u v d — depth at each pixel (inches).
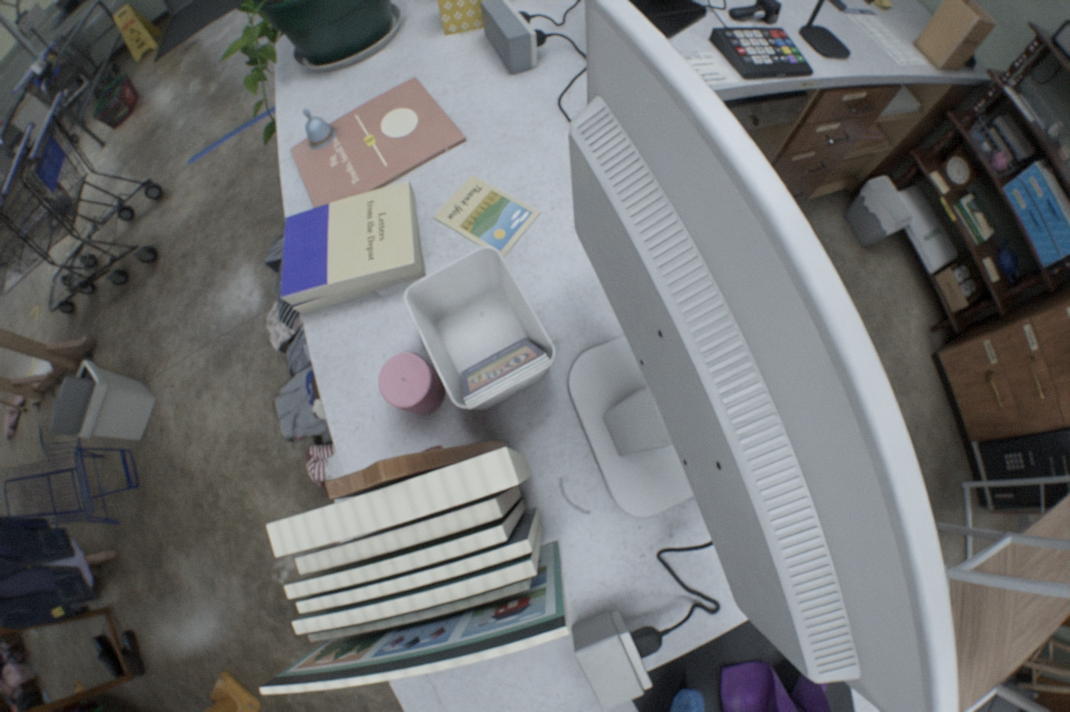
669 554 20.74
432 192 25.73
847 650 7.25
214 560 53.44
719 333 9.21
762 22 30.82
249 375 60.45
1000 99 32.35
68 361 58.61
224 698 45.22
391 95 27.53
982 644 22.08
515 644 8.71
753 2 31.80
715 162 7.65
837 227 65.62
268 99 75.48
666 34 28.83
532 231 24.93
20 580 27.99
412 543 12.20
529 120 27.04
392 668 8.72
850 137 43.16
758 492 8.76
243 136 72.96
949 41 27.02
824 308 6.39
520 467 15.11
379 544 12.19
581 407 21.92
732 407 9.03
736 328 9.00
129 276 65.95
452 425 22.41
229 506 55.60
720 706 20.72
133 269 66.30
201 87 79.56
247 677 48.81
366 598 11.07
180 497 55.69
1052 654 35.26
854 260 64.10
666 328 10.74
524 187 25.68
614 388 22.13
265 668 49.46
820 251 6.53
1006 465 44.44
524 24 25.33
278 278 52.58
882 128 52.29
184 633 49.92
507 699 18.95
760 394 8.68
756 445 8.78
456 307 23.53
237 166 70.85
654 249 9.98
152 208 69.92
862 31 31.91
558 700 18.92
